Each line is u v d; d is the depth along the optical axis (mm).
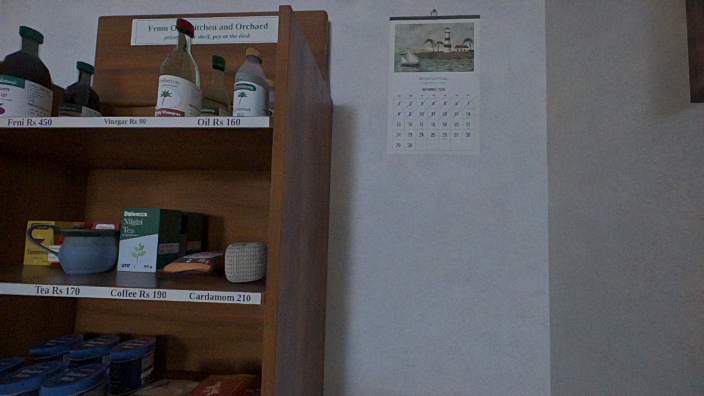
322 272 623
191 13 715
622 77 460
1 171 557
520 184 676
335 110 716
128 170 710
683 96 363
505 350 654
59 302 660
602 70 504
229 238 683
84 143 486
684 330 356
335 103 717
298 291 458
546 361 647
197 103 526
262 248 450
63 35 777
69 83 767
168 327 678
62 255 460
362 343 675
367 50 721
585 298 535
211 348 669
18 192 583
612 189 476
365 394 667
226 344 667
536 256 663
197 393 497
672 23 379
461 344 661
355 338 677
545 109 684
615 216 468
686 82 360
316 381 589
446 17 708
